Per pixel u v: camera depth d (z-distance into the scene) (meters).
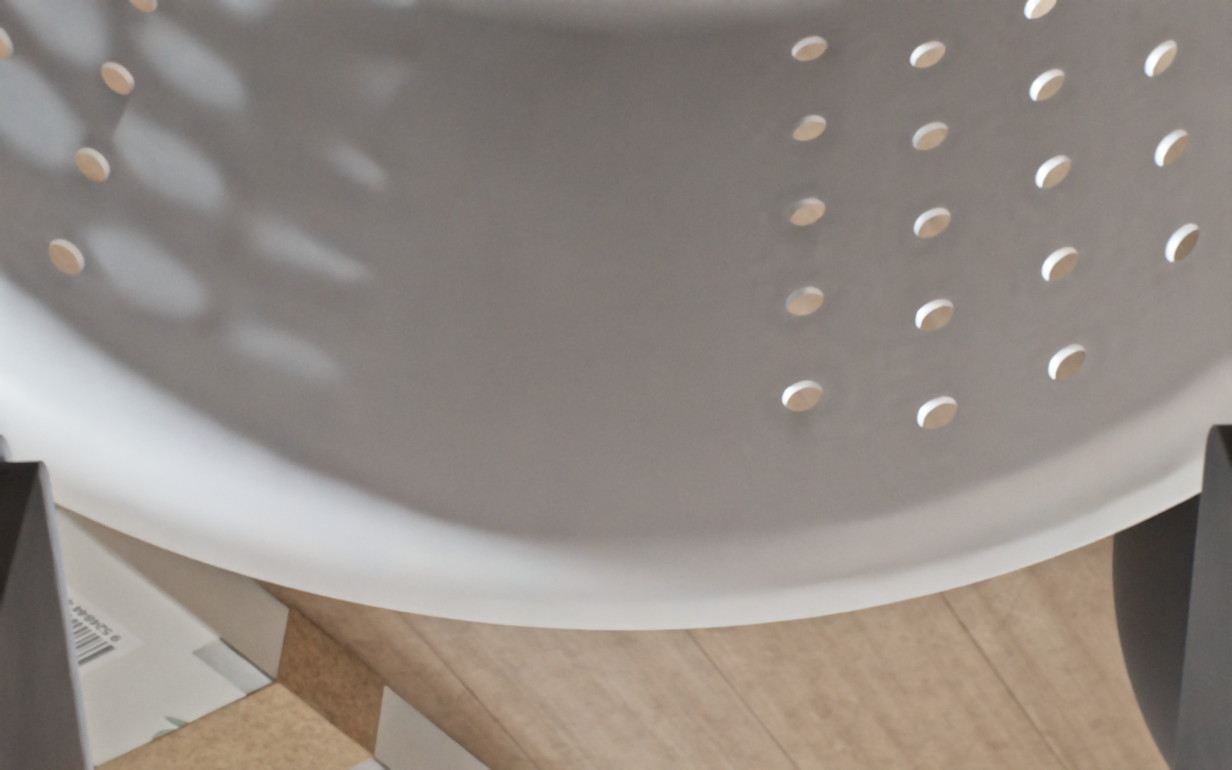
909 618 0.486
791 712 0.506
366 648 0.501
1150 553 0.381
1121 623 0.394
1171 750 0.385
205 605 0.477
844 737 0.510
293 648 0.490
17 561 0.139
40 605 0.144
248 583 0.488
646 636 0.494
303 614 0.496
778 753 0.514
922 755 0.512
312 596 0.492
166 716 0.492
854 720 0.506
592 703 0.508
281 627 0.490
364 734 0.496
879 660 0.494
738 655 0.496
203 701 0.489
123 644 0.479
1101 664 0.491
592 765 0.520
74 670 0.153
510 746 0.518
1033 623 0.485
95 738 0.498
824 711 0.505
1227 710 0.144
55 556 0.149
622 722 0.511
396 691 0.509
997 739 0.507
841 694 0.501
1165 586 0.376
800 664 0.496
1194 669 0.152
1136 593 0.385
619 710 0.509
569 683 0.504
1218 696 0.146
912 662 0.494
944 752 0.511
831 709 0.504
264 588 0.492
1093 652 0.489
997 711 0.502
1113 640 0.486
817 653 0.494
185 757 0.499
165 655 0.480
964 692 0.499
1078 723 0.503
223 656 0.480
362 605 0.493
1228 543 0.143
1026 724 0.504
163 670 0.483
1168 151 0.411
